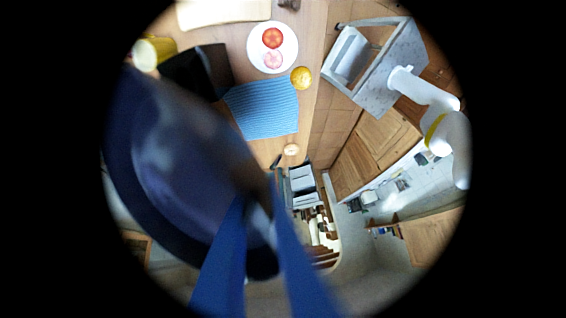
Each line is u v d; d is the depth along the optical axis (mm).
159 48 111
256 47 213
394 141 810
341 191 1941
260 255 137
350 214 1927
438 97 163
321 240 4711
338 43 550
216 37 178
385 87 378
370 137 1146
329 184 2394
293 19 173
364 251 1419
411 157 651
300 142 559
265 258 124
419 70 276
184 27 122
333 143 1811
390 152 869
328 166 2498
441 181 566
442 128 154
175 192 124
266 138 509
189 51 114
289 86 326
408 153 651
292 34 195
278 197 54
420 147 538
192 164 105
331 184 2391
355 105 1218
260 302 879
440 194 558
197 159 103
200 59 131
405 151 695
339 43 541
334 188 2259
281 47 226
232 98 329
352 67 604
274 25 175
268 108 384
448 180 490
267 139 515
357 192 1417
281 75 295
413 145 612
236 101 341
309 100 376
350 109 1267
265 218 55
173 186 120
